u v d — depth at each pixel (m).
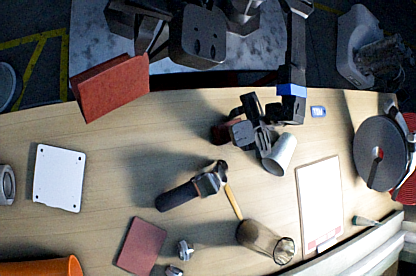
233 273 0.748
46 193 0.566
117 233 0.641
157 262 0.674
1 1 1.155
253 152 0.779
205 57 0.209
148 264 0.656
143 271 0.651
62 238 0.588
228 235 0.745
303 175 0.834
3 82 1.064
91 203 0.622
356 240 0.860
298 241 0.831
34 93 1.296
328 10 2.118
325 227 0.868
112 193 0.642
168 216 0.689
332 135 0.895
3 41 1.192
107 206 0.636
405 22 2.846
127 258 0.638
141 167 0.670
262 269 0.782
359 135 0.885
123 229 0.647
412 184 0.807
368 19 1.832
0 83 1.029
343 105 0.925
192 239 0.709
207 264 0.721
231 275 0.746
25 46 1.261
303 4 0.545
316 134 0.867
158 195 0.682
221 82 1.452
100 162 0.634
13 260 0.526
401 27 2.751
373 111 1.002
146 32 0.276
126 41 0.796
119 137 0.652
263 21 0.975
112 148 0.645
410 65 1.523
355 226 0.940
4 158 0.534
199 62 0.217
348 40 1.932
